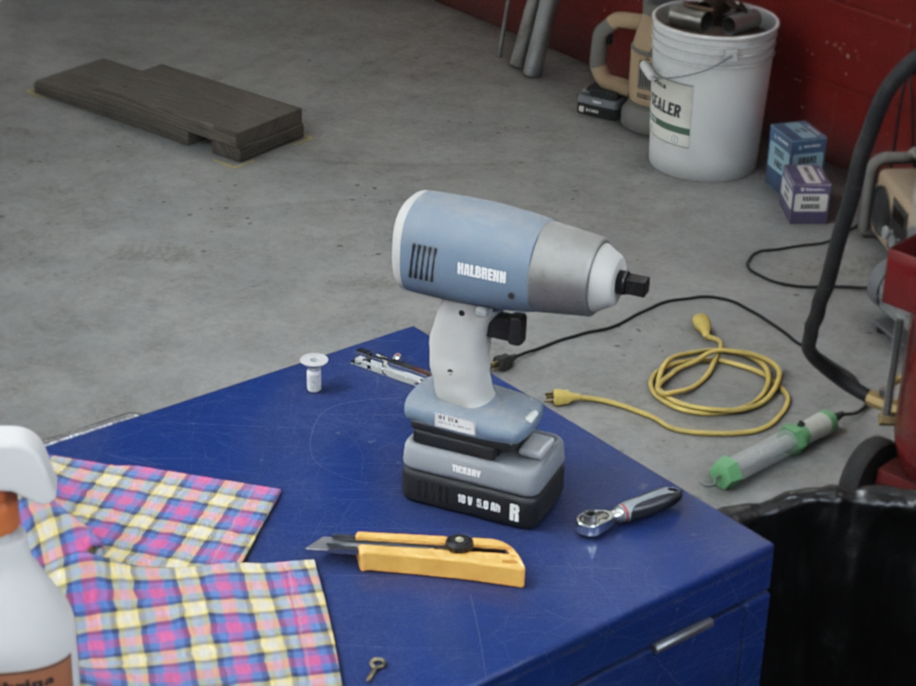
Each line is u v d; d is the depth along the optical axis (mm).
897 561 2241
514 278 1441
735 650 1545
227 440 1643
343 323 3952
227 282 4106
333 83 5210
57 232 4308
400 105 5076
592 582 1471
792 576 2233
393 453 1632
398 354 1773
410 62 5377
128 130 4865
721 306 4070
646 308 4037
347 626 1412
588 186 4626
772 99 4891
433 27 5654
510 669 1375
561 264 1429
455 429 1521
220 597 1425
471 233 1447
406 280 1482
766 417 3655
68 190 4518
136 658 1363
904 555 2237
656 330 3963
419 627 1414
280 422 1673
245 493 1560
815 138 4532
